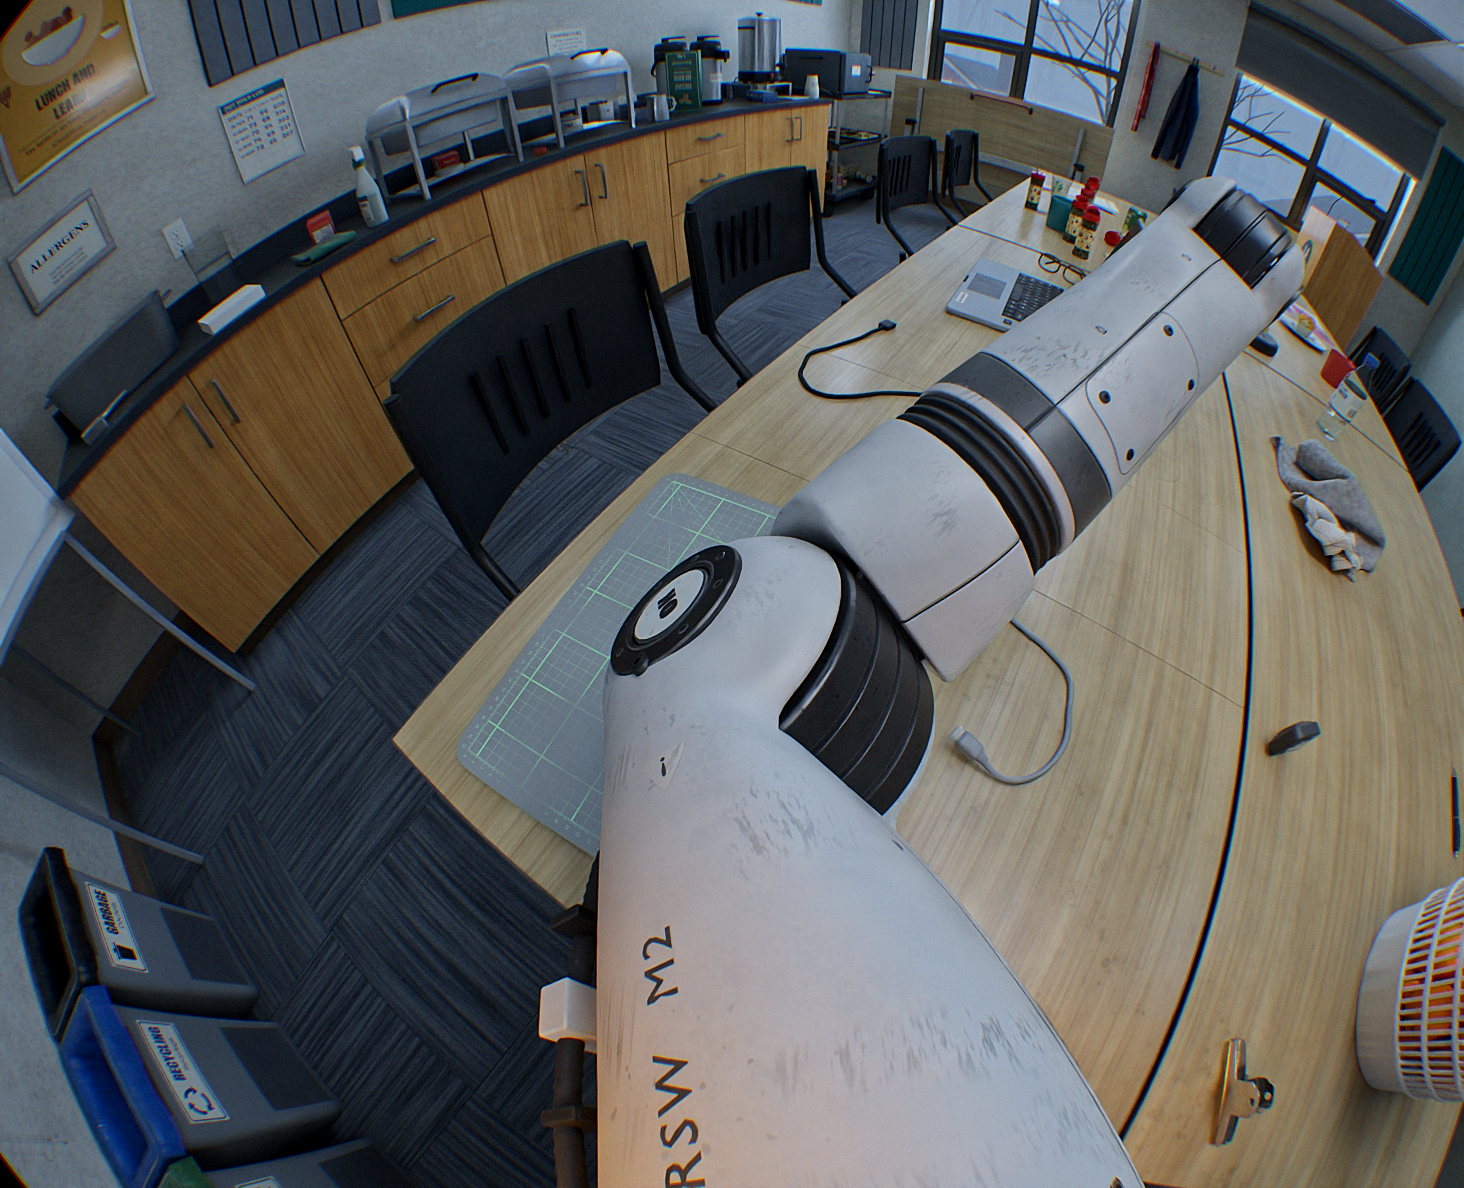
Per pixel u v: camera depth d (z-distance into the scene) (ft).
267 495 3.573
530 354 2.201
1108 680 1.432
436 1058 2.406
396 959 2.778
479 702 1.398
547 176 4.409
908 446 0.512
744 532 1.722
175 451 2.575
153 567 2.686
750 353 6.585
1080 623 1.544
